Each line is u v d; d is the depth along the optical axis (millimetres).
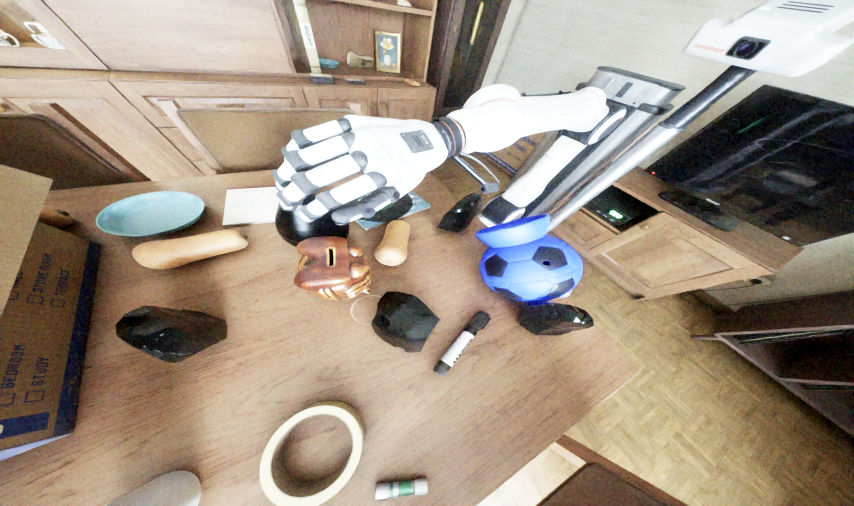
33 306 243
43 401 214
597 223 1291
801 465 887
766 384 1090
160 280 332
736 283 1242
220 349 286
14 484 198
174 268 347
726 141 907
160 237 380
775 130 808
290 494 199
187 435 232
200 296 325
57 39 783
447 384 295
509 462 253
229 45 947
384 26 1310
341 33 1266
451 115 294
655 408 951
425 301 369
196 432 234
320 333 315
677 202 1063
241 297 332
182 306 313
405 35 1360
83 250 324
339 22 1223
